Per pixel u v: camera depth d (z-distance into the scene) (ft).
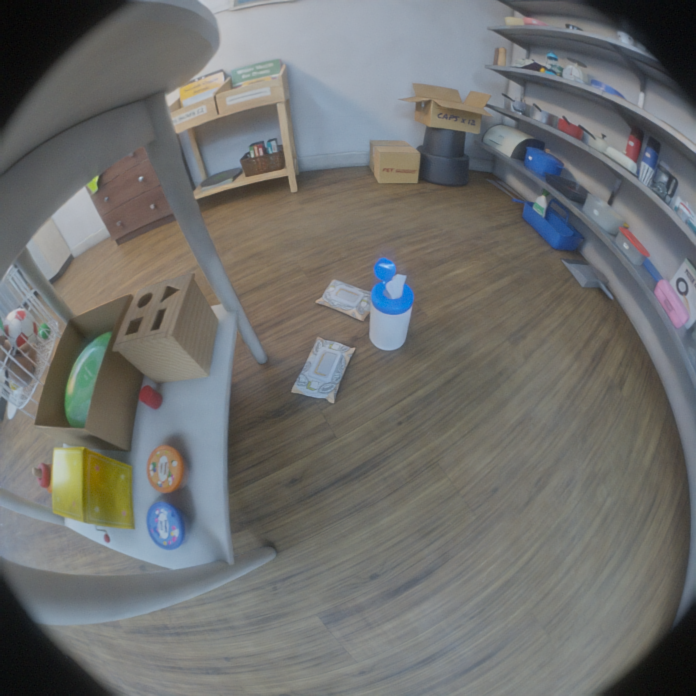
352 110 4.204
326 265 3.245
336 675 0.918
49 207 0.254
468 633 1.096
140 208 3.882
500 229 3.824
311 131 4.537
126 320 1.211
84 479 0.727
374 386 2.338
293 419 2.185
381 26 2.278
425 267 3.195
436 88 3.605
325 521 1.730
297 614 1.283
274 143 3.987
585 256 3.564
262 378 2.402
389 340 2.399
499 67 2.350
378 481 1.896
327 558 1.567
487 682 0.671
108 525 0.753
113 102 0.274
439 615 1.243
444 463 1.946
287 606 1.320
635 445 1.739
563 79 1.358
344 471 1.945
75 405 1.133
